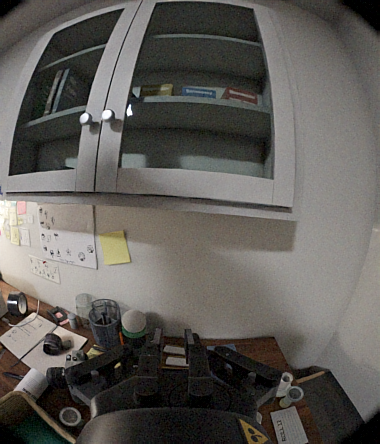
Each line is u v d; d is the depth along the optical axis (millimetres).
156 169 256
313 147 402
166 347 456
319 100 367
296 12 257
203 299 499
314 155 406
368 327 317
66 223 488
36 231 506
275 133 233
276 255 463
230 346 466
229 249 469
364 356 265
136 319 407
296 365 545
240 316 503
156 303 512
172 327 525
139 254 488
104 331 406
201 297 498
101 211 475
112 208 471
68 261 509
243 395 52
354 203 414
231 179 251
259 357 405
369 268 408
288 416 169
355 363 290
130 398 51
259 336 515
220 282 486
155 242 479
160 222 469
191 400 50
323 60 321
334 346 462
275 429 144
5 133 276
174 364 389
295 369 552
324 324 497
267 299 488
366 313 357
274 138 237
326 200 424
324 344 518
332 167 405
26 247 523
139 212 468
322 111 374
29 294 568
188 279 491
